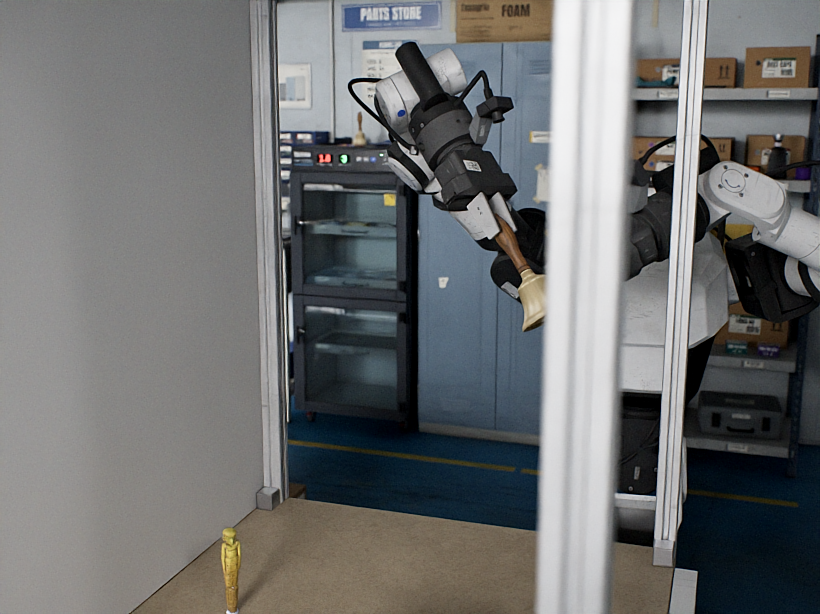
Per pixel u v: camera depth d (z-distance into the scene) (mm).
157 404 1222
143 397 1191
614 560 1334
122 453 1157
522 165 4213
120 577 1169
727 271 1665
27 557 1007
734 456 4320
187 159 1253
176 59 1213
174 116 1217
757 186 1316
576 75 386
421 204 4399
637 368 1693
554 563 428
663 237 1302
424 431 4633
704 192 1328
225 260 1365
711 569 3262
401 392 4503
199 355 1313
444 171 1312
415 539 1398
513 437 4488
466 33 4241
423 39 4724
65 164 1024
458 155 1301
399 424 4596
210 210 1317
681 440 1305
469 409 4507
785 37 4194
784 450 4056
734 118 4323
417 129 1341
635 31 395
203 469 1343
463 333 4449
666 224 1295
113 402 1133
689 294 1265
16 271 964
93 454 1103
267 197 1430
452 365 4497
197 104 1268
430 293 4466
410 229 4392
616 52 379
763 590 3120
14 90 945
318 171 4469
